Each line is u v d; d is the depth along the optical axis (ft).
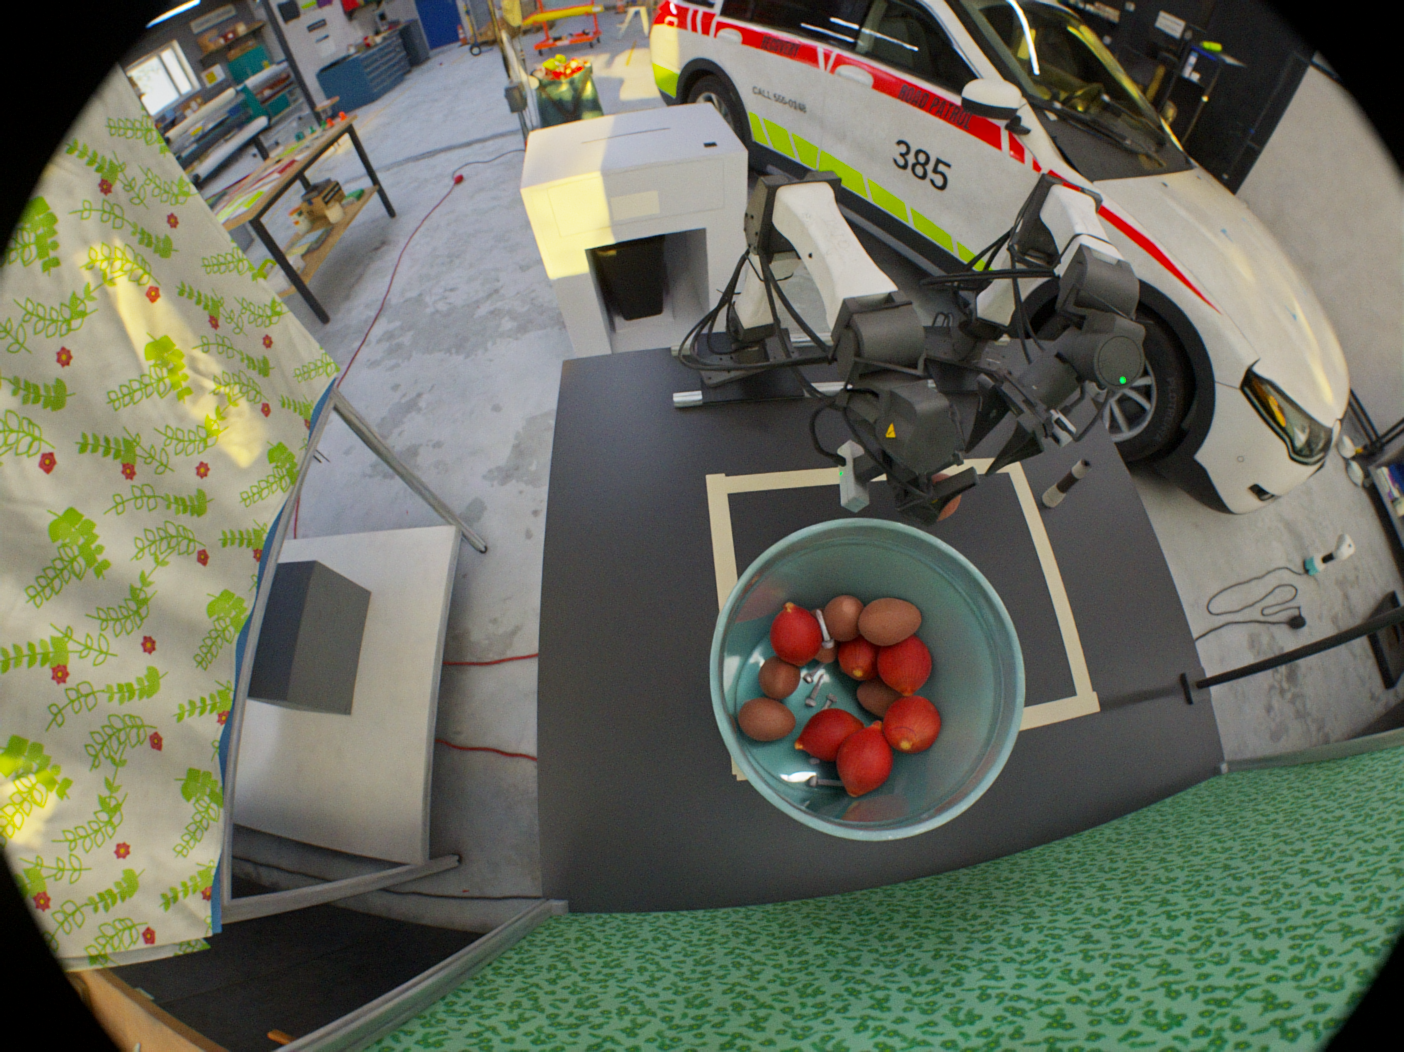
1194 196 3.901
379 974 2.455
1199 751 2.001
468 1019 0.856
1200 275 3.374
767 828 2.021
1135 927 0.861
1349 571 4.925
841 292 1.375
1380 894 0.362
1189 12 6.154
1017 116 3.674
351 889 2.533
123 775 1.111
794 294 7.144
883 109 4.966
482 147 10.801
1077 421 2.941
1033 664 2.279
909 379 1.405
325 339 7.369
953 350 3.040
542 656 2.366
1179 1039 0.408
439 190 9.693
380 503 5.744
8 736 0.608
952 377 2.975
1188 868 1.050
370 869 3.923
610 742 2.192
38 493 0.854
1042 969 0.845
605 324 5.985
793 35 5.204
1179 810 1.648
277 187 5.423
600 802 2.077
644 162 3.951
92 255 0.891
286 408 2.331
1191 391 4.140
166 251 1.294
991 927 1.187
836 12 6.492
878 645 2.064
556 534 2.648
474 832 4.149
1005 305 2.365
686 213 4.552
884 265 7.513
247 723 3.814
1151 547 2.533
